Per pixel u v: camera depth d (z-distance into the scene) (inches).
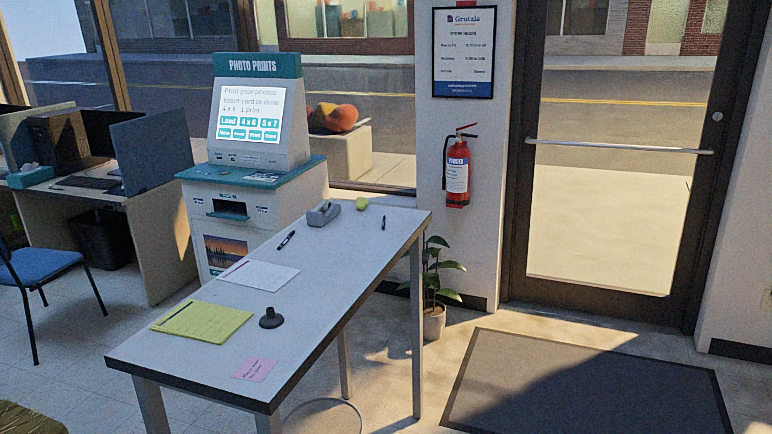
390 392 98.65
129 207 119.05
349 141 206.76
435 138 111.65
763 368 101.80
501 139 106.30
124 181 117.08
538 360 105.50
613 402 94.04
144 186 122.26
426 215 76.96
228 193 107.88
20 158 133.04
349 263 63.50
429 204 118.07
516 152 111.49
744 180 92.57
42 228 140.51
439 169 113.96
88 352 113.45
